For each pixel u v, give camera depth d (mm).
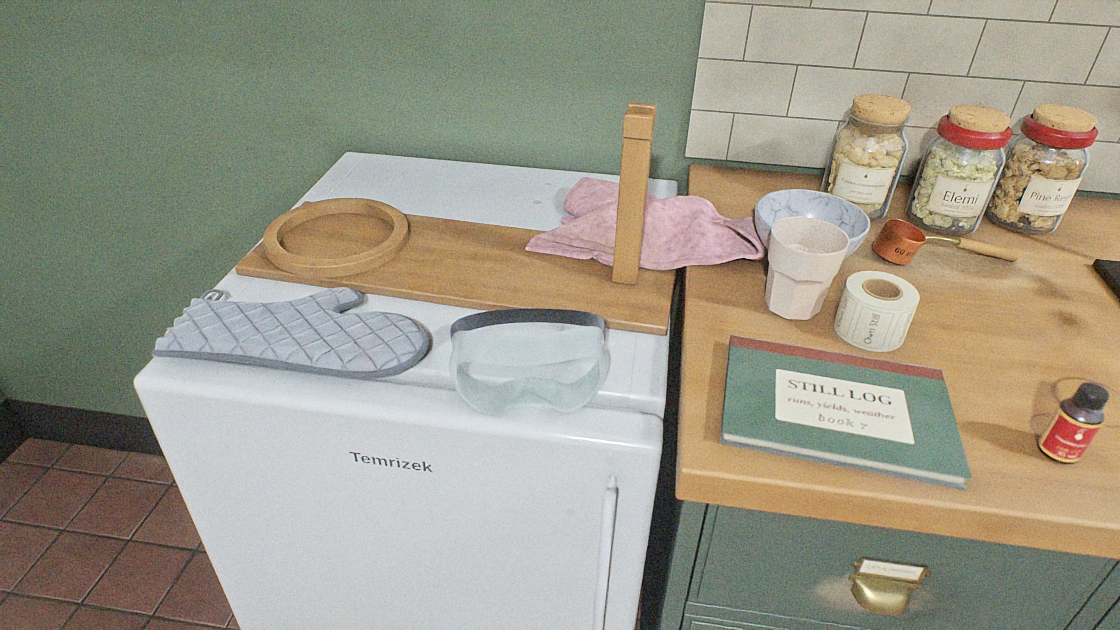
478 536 806
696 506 693
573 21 1029
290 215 959
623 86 1072
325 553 873
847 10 960
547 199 1078
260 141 1220
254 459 787
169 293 1455
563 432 699
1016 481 616
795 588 739
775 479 611
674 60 1039
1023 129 928
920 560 686
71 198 1352
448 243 941
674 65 1043
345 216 992
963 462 612
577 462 712
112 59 1173
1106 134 1001
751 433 634
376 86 1131
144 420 1703
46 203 1368
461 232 965
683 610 798
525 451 714
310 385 742
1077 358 753
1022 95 988
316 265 863
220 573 937
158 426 779
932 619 735
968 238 952
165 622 1427
